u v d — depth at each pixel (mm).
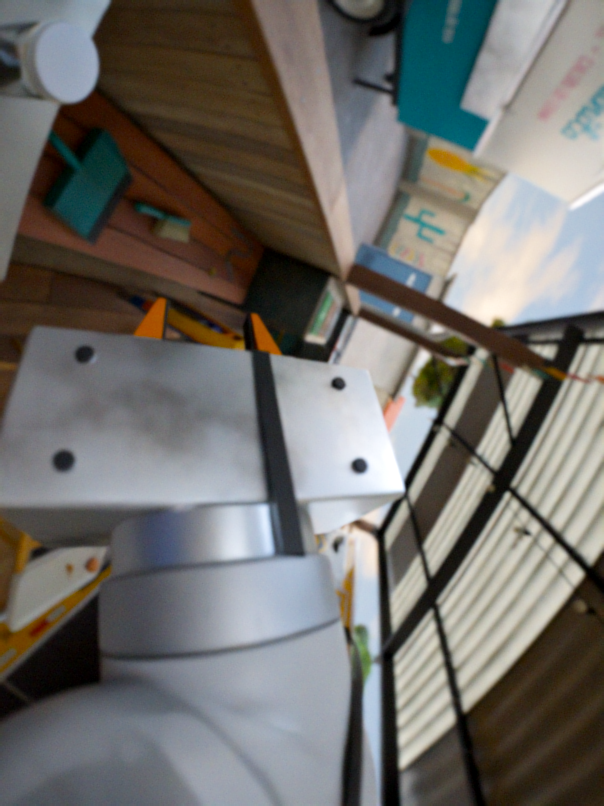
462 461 3436
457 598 2346
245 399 111
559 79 1589
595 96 1553
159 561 78
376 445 126
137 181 871
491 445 2979
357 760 66
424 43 1847
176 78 527
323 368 135
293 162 764
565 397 2067
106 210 820
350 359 8986
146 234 1031
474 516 2319
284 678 67
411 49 1955
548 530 1657
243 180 1030
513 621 1692
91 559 1012
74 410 83
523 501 2011
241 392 111
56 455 74
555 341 2325
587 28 1153
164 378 101
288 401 118
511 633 1616
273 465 99
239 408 108
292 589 81
